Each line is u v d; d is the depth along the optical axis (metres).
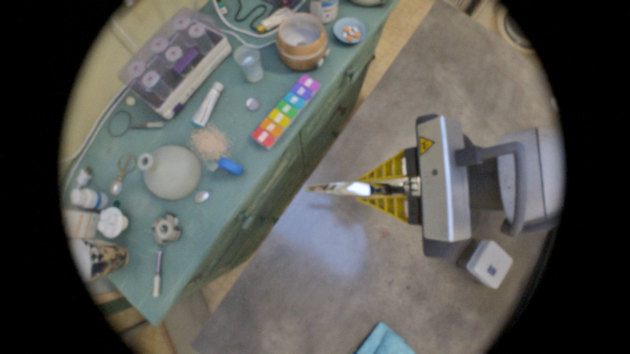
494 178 0.155
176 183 0.401
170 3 0.490
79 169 0.456
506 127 0.555
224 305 0.459
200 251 0.420
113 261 0.364
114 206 0.434
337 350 0.439
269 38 0.531
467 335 0.440
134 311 0.655
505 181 0.140
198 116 0.478
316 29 0.491
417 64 0.596
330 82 0.503
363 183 0.299
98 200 0.410
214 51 0.470
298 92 0.468
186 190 0.423
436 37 0.620
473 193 0.169
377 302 0.462
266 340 0.443
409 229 0.497
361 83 0.969
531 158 0.127
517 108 0.570
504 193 0.142
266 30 0.525
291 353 0.437
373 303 0.461
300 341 0.443
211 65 0.488
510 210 0.143
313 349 0.439
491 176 0.156
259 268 0.478
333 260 0.482
